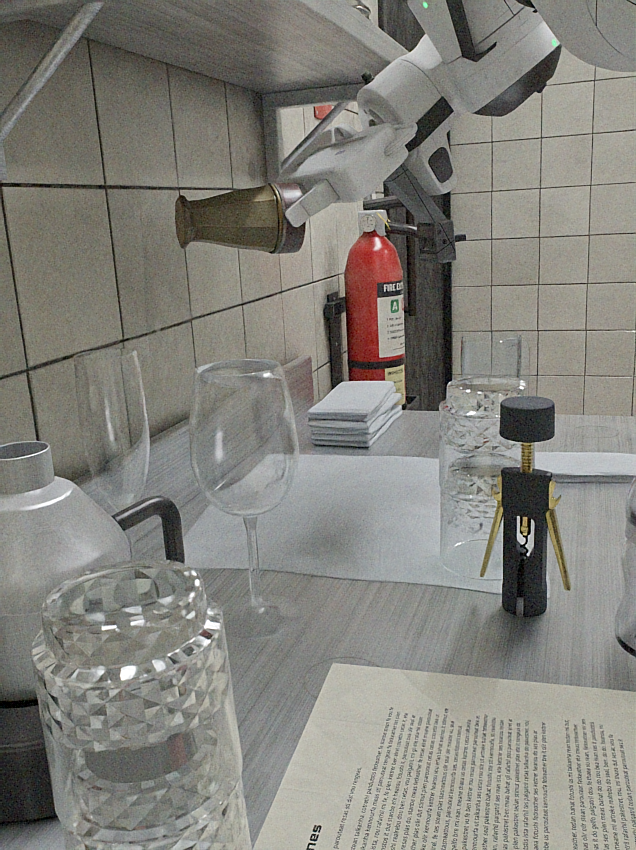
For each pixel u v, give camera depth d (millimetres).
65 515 462
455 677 553
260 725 515
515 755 472
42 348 705
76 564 451
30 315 689
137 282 851
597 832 411
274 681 563
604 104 2451
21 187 674
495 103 721
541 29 684
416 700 530
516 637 601
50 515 456
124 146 819
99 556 463
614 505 847
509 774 456
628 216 2511
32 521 450
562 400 2727
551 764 462
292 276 1297
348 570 728
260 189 762
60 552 449
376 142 699
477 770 461
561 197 2559
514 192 2601
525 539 628
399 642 604
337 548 777
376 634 617
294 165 855
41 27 691
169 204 910
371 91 766
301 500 914
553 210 2577
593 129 2479
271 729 510
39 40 689
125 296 829
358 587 696
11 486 458
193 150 962
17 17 572
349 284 1438
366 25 850
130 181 832
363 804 440
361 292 1423
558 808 429
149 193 868
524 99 719
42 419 708
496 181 2609
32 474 461
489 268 2689
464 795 442
